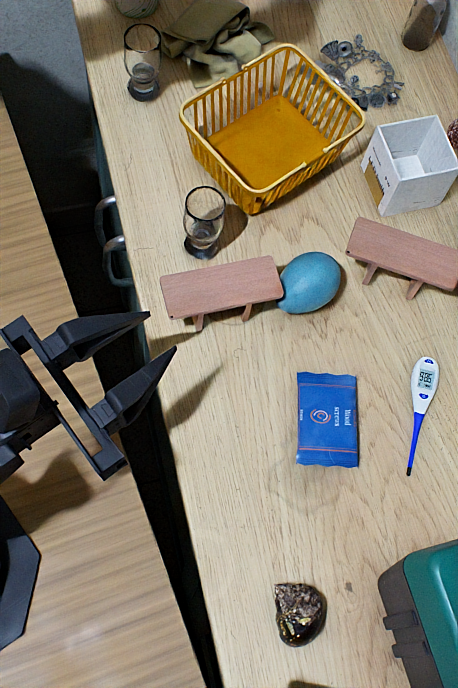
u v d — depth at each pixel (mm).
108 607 894
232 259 893
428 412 842
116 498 940
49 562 908
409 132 911
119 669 871
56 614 887
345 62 1009
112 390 645
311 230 915
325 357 857
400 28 1040
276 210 921
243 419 824
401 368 859
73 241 1832
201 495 791
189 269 884
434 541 791
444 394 851
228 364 845
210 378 838
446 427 837
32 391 564
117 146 938
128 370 1724
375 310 883
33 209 1077
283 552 776
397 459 820
